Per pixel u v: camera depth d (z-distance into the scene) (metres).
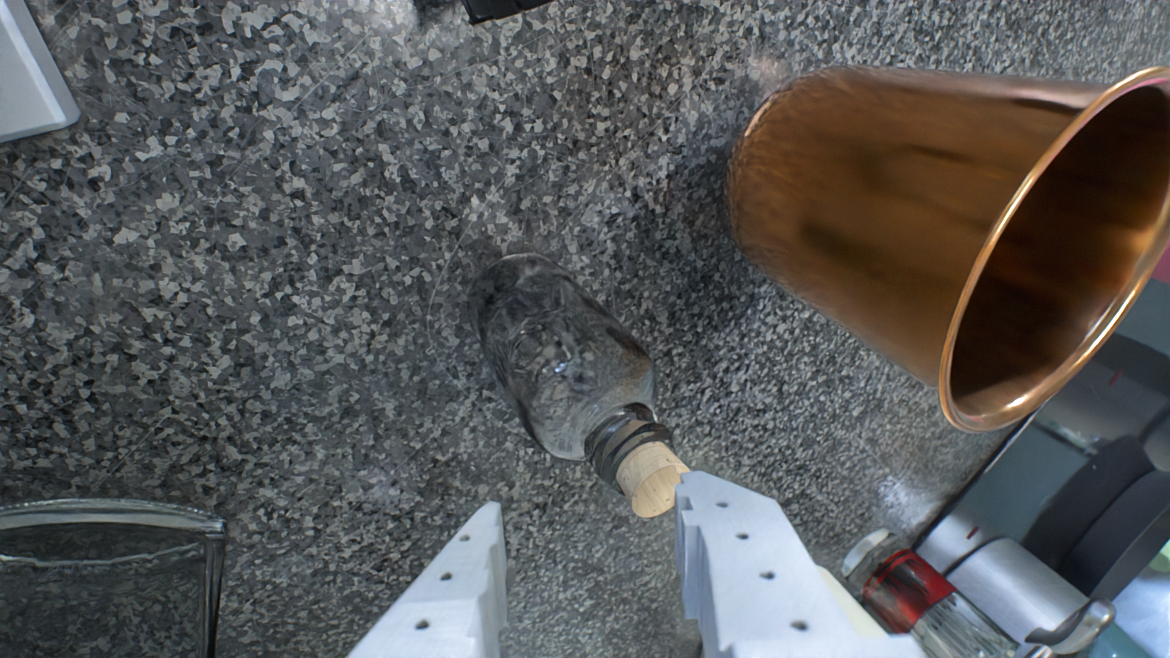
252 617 0.219
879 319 0.144
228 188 0.149
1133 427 0.606
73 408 0.157
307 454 0.196
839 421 0.334
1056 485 0.572
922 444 0.397
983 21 0.236
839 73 0.170
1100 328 0.159
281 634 0.229
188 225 0.149
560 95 0.176
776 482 0.335
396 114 0.159
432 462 0.221
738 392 0.280
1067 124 0.104
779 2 0.192
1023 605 0.498
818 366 0.299
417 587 0.079
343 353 0.185
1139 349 0.496
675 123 0.197
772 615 0.067
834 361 0.303
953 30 0.231
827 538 0.401
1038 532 0.626
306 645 0.238
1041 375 0.162
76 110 0.125
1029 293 0.175
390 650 0.067
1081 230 0.164
